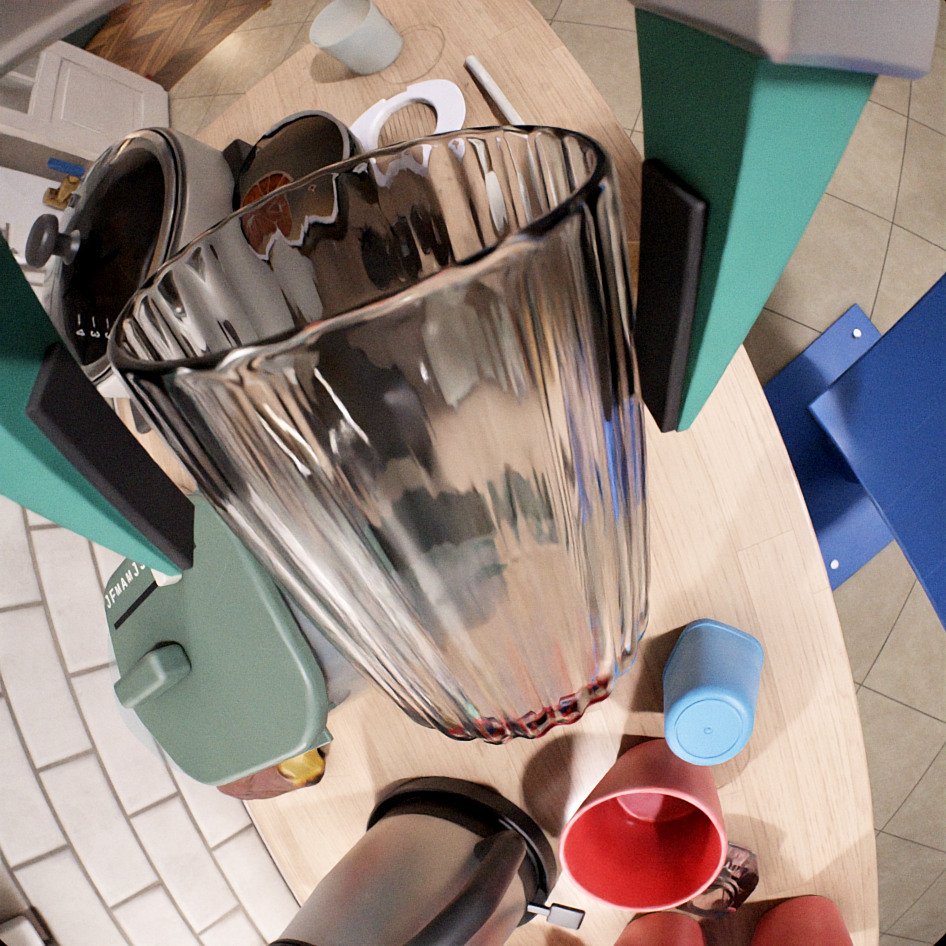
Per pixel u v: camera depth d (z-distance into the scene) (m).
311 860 0.518
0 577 0.410
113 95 1.631
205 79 1.843
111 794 0.419
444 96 0.415
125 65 2.161
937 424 0.336
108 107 1.600
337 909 0.293
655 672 0.378
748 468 0.351
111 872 0.369
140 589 0.221
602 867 0.322
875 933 0.285
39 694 0.401
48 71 1.311
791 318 1.101
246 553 0.195
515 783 0.421
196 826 0.484
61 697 0.421
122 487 0.055
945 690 0.943
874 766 1.010
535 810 0.415
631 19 1.186
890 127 0.944
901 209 0.963
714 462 0.360
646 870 0.320
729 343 0.056
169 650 0.202
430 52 0.434
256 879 0.506
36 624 0.429
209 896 0.444
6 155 1.715
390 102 0.438
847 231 1.028
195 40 1.901
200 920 0.416
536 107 0.398
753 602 0.350
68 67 1.415
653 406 0.069
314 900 0.311
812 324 1.081
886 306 1.004
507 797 0.424
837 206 1.032
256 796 0.477
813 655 0.332
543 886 0.392
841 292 1.048
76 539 0.508
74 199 0.349
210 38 1.854
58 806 0.361
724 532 0.358
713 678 0.281
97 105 1.546
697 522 0.366
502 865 0.296
